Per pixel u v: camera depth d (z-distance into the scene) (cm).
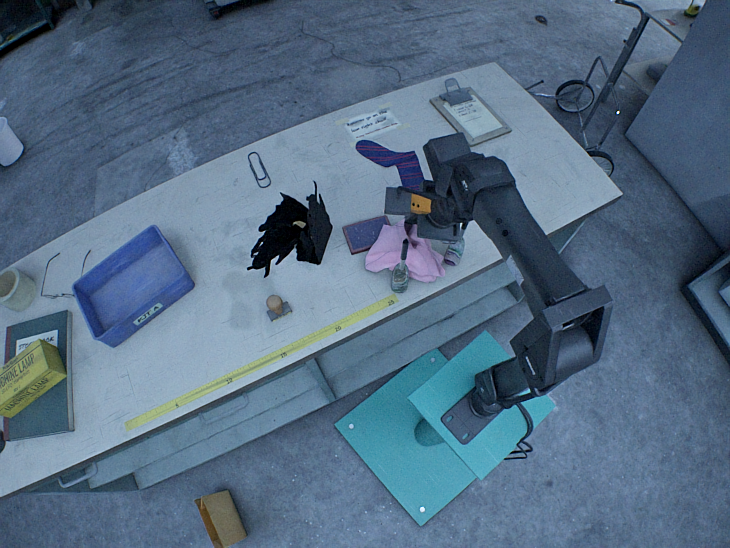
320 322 88.7
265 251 95.6
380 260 92.1
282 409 159.5
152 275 92.9
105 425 78.5
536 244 46.5
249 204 101.3
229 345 86.4
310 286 92.1
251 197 102.2
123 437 77.6
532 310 46.1
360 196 102.0
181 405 80.9
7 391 71.6
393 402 167.8
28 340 83.7
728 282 170.7
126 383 82.5
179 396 81.6
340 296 91.1
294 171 105.5
